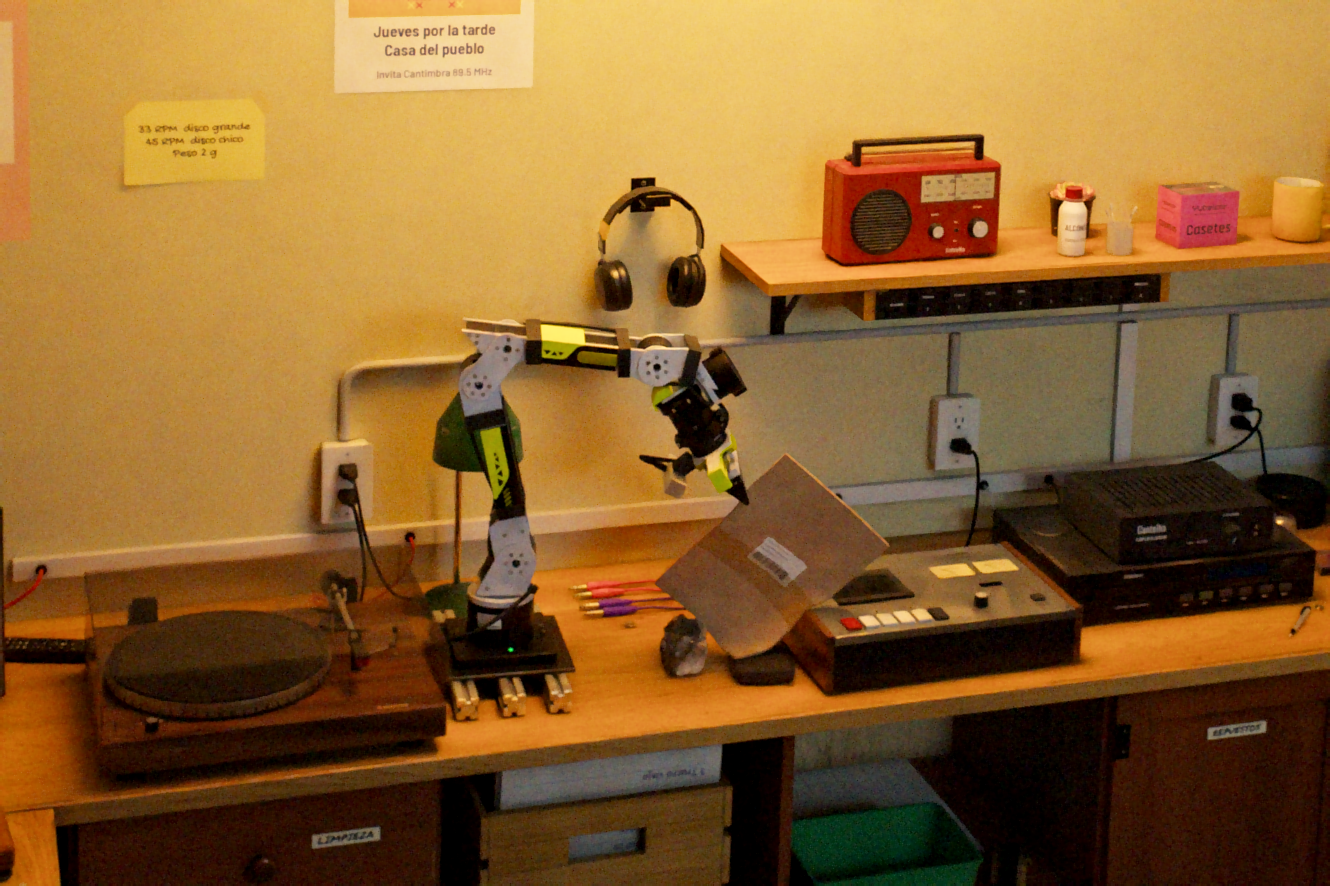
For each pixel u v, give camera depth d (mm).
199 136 3509
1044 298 3746
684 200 3702
